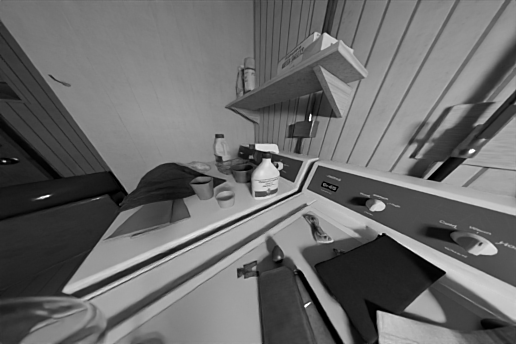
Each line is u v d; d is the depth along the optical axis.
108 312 0.145
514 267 0.161
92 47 0.438
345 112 0.429
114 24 0.445
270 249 0.216
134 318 0.135
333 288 0.150
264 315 0.133
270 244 0.226
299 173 0.458
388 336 0.115
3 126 0.813
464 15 0.228
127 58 0.492
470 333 0.125
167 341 0.120
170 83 0.596
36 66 0.396
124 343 0.118
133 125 0.582
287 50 0.557
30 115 0.852
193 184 0.336
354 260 0.186
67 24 0.396
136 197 0.357
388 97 0.335
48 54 0.399
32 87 0.816
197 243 0.237
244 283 0.167
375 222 0.275
